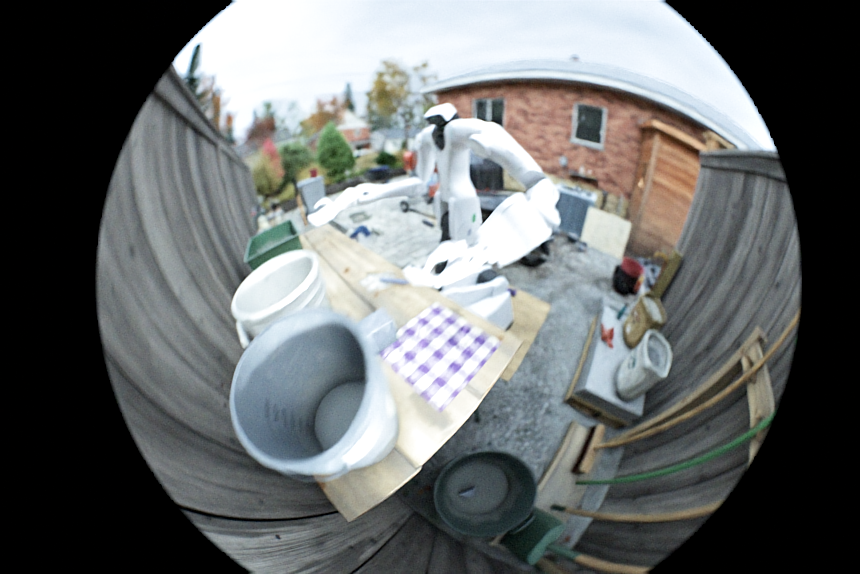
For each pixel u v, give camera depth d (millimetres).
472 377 440
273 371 248
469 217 876
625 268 1679
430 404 388
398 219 3426
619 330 1141
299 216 4234
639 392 635
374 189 943
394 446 309
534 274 2105
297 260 456
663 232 2041
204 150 321
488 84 3823
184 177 187
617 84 1720
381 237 2856
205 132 271
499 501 585
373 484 235
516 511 437
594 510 387
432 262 344
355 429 154
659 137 1353
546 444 817
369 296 666
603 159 3220
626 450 585
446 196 864
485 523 424
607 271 2163
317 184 3375
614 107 2290
